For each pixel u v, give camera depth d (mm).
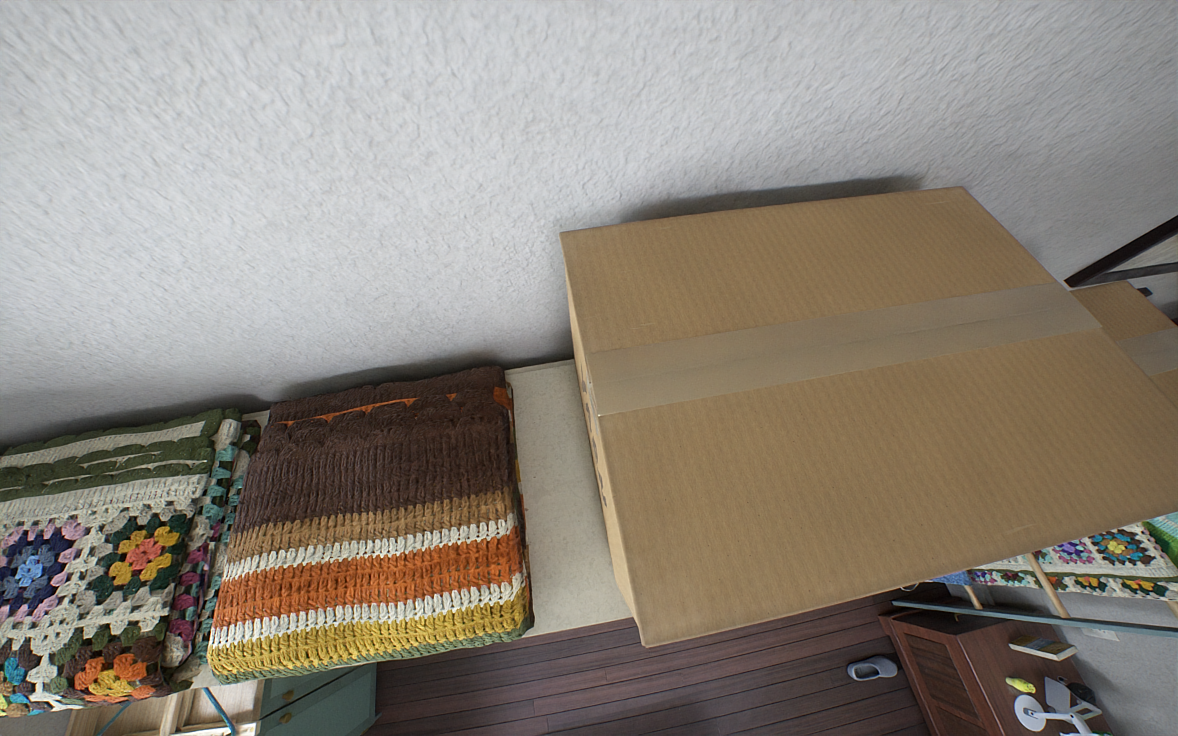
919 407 211
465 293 390
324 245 300
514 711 1722
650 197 316
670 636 164
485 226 315
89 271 275
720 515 187
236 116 204
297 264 312
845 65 236
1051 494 185
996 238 274
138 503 376
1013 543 175
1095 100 284
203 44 172
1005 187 369
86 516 365
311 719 1297
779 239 277
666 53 215
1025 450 196
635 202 319
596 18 194
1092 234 483
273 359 433
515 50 202
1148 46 246
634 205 321
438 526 359
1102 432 199
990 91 266
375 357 471
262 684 1118
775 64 230
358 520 364
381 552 349
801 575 173
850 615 1856
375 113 218
